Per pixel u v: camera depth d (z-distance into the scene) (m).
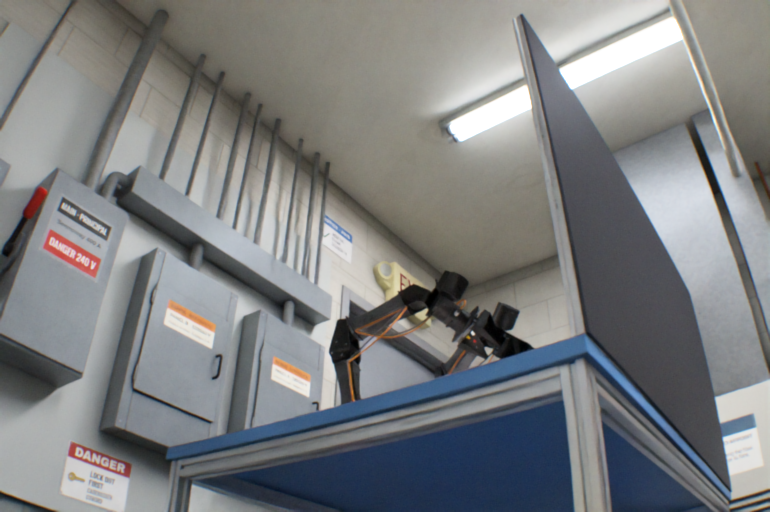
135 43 2.347
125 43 2.300
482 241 3.623
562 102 1.197
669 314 1.461
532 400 0.816
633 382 0.928
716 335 2.229
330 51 2.557
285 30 2.469
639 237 1.435
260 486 1.365
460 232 3.558
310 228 2.786
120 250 1.970
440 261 3.797
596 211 1.092
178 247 2.189
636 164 2.854
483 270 3.867
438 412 0.902
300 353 2.398
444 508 1.511
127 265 1.975
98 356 1.769
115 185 1.959
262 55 2.574
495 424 0.995
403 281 3.350
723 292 2.290
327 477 1.281
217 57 2.580
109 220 1.784
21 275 1.480
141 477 1.740
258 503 1.369
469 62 2.586
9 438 1.439
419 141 2.980
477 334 1.856
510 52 2.533
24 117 1.793
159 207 2.044
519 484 1.317
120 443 1.725
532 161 3.067
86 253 1.678
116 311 1.880
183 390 1.868
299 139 2.980
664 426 1.045
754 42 2.364
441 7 2.366
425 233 3.573
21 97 1.801
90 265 1.677
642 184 2.781
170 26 2.440
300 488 1.370
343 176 3.195
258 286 2.420
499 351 1.704
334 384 2.682
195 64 2.609
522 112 2.806
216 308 2.117
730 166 2.418
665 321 1.370
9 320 1.411
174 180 2.279
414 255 3.690
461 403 0.884
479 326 1.624
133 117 2.200
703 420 1.460
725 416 1.988
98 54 2.163
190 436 1.838
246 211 2.563
